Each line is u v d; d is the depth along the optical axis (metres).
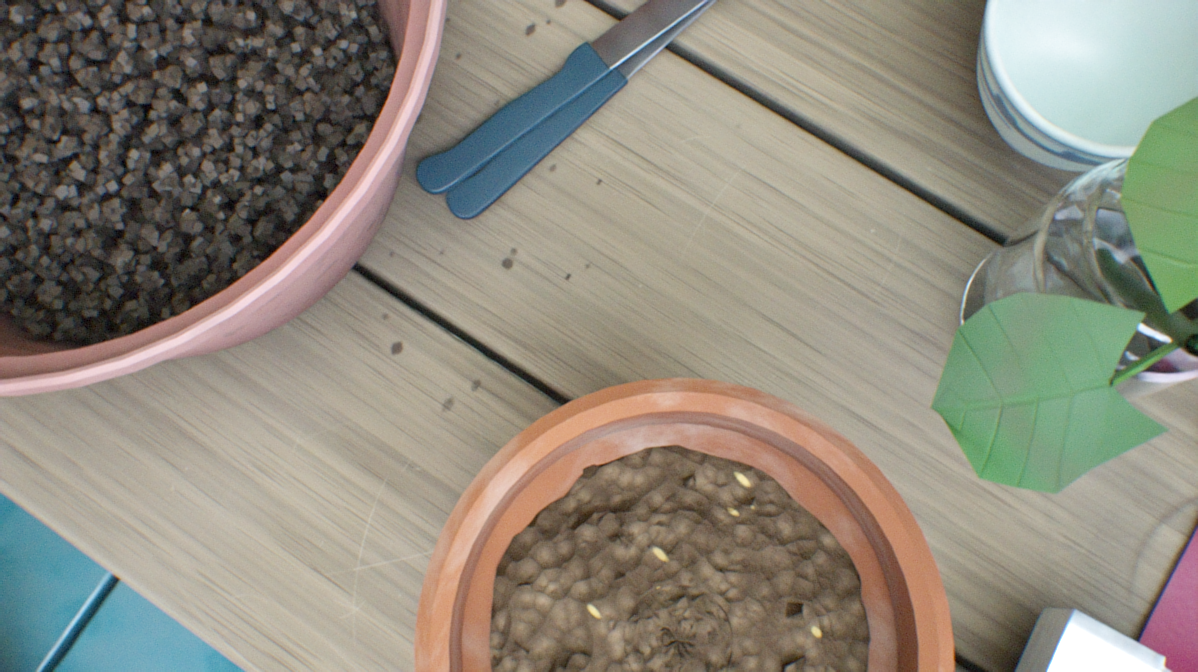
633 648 0.269
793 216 0.394
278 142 0.381
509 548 0.277
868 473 0.255
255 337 0.380
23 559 0.787
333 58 0.389
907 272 0.388
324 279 0.361
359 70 0.381
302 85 0.376
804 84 0.405
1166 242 0.201
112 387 0.384
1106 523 0.367
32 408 0.383
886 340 0.383
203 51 0.375
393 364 0.384
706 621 0.267
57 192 0.361
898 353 0.381
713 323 0.385
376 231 0.389
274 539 0.371
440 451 0.376
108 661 0.769
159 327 0.285
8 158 0.392
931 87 0.404
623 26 0.405
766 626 0.267
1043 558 0.365
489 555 0.275
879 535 0.259
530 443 0.258
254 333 0.367
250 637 0.363
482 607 0.274
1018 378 0.226
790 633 0.268
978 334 0.228
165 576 0.368
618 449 0.282
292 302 0.353
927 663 0.246
